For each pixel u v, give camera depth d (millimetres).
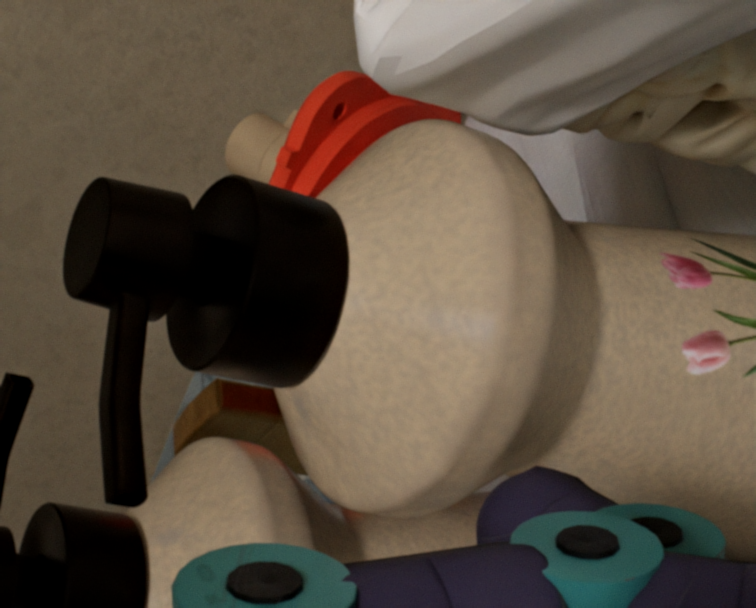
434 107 410
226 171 633
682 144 230
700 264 234
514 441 194
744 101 219
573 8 167
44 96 567
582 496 139
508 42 177
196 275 187
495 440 191
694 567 107
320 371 194
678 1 165
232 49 591
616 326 215
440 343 188
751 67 200
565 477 145
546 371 193
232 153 380
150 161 611
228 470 237
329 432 199
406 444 191
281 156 355
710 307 227
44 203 602
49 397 679
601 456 219
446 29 180
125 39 565
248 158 377
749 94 205
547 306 192
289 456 433
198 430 407
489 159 200
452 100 201
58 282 634
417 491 194
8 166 581
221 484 234
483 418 188
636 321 217
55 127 579
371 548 251
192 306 195
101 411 170
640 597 104
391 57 190
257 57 599
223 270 190
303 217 191
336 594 96
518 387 189
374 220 197
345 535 246
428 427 189
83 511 226
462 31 178
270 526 226
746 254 246
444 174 200
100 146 595
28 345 652
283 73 610
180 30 574
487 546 107
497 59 184
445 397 188
